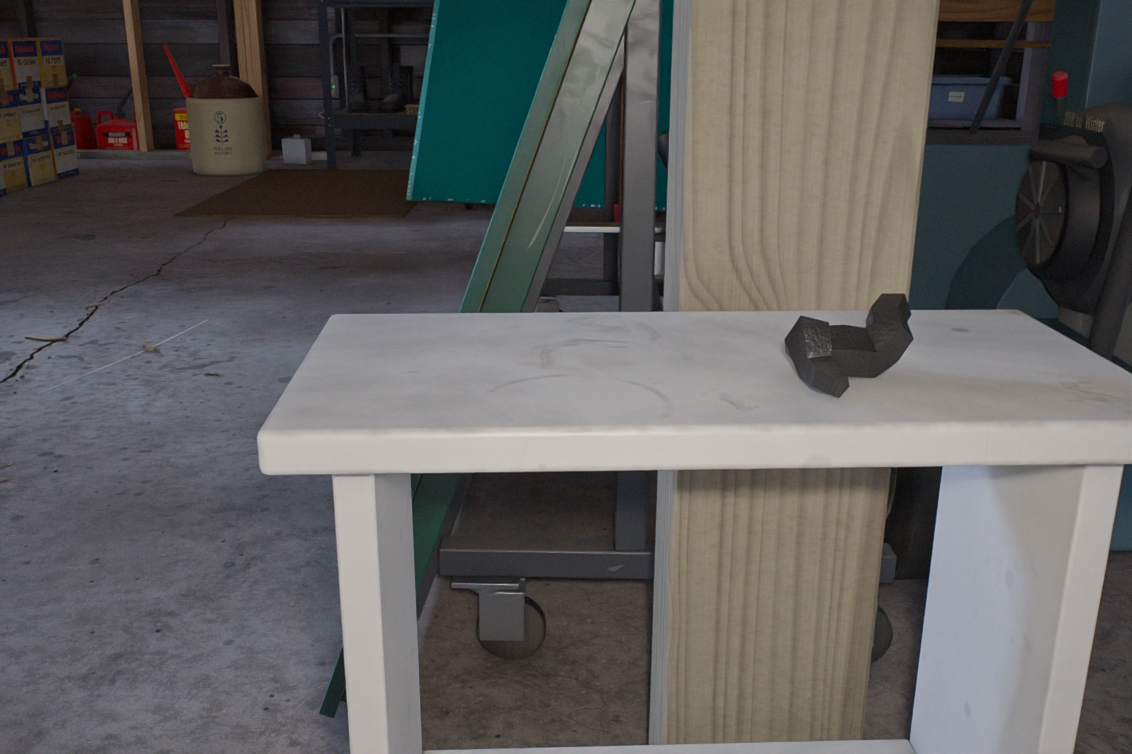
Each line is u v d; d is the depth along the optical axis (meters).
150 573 1.355
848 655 0.736
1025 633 0.535
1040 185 1.216
